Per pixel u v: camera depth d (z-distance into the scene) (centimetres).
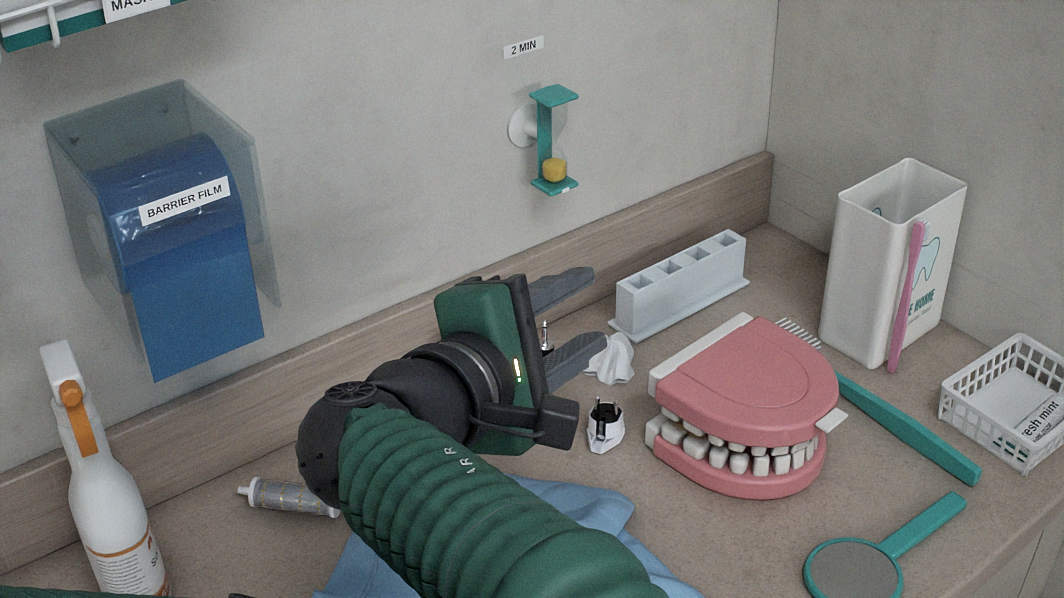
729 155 139.9
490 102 112.5
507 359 71.6
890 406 112.5
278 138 99.1
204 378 105.5
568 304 130.3
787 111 138.2
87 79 85.5
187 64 90.4
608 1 116.2
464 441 69.6
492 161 116.1
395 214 111.3
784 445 101.1
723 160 139.6
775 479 104.1
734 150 140.1
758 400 103.0
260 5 92.2
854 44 125.5
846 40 126.3
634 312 125.1
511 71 112.4
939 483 106.3
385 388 64.0
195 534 102.8
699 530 102.5
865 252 115.8
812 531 101.8
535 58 113.5
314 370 111.0
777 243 143.4
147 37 87.1
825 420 100.5
